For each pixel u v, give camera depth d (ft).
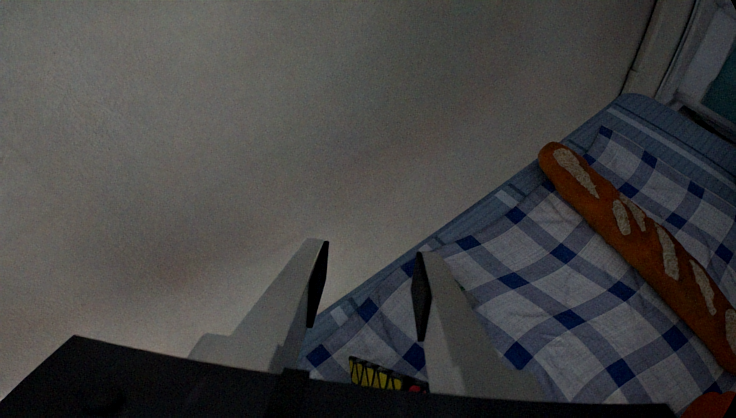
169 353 1.153
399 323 0.905
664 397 0.696
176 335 1.115
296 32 0.721
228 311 1.186
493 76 1.173
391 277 0.983
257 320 0.297
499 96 1.266
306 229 1.139
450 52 0.996
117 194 0.722
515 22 1.063
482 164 1.515
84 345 0.196
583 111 1.778
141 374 0.183
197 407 0.168
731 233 0.889
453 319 0.323
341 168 1.050
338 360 0.867
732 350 0.659
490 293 0.917
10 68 0.485
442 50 0.974
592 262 0.921
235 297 1.158
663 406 0.182
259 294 1.217
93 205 0.706
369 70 0.883
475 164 1.481
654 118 1.201
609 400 0.721
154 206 0.789
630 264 0.877
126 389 0.172
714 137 1.108
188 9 0.587
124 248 0.812
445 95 1.101
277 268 1.184
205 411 0.167
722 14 1.013
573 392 0.746
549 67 1.332
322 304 1.516
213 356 0.238
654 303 0.825
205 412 0.166
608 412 0.181
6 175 0.572
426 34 0.908
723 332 0.679
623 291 0.858
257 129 0.815
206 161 0.793
